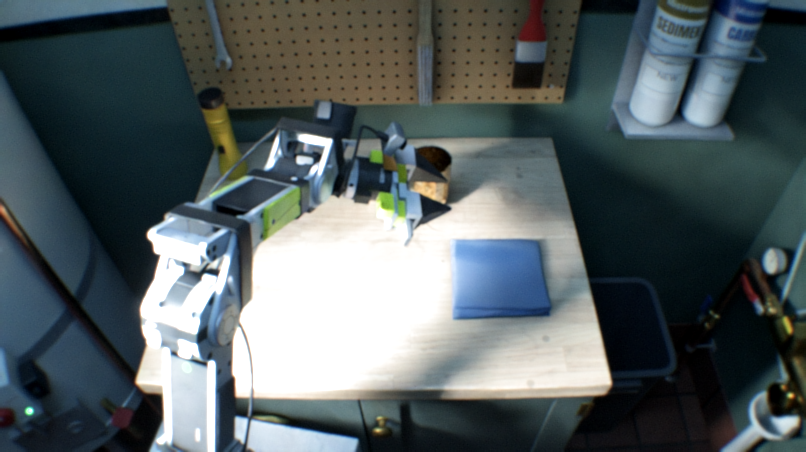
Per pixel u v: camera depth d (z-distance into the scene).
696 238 1.366
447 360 0.802
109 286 1.169
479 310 0.848
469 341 0.822
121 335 1.199
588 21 0.936
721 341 1.537
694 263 1.444
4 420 0.863
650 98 0.951
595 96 1.055
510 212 0.993
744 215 1.299
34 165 0.913
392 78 1.006
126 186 1.251
